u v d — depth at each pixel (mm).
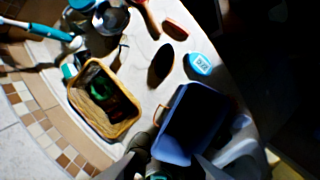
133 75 348
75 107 307
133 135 388
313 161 785
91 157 261
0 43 144
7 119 118
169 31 330
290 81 1369
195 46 344
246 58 1240
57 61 315
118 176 51
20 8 150
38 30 163
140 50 335
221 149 432
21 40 217
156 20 305
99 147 309
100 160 279
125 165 64
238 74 1271
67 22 288
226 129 390
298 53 1094
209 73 343
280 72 1320
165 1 310
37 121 182
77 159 220
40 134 173
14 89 157
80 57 301
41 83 244
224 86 377
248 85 1311
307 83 1424
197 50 347
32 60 239
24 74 198
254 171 539
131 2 303
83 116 316
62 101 276
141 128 384
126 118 363
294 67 1329
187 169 358
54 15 264
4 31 146
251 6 418
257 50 1230
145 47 335
